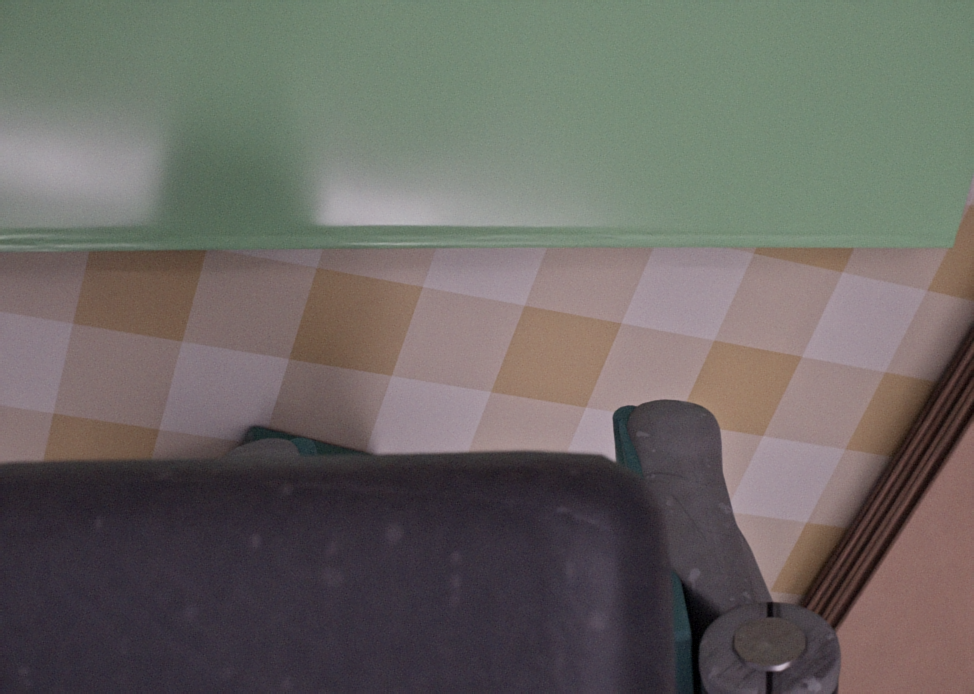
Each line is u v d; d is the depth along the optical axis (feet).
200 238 1.072
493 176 1.088
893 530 1.326
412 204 1.088
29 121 1.000
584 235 1.129
